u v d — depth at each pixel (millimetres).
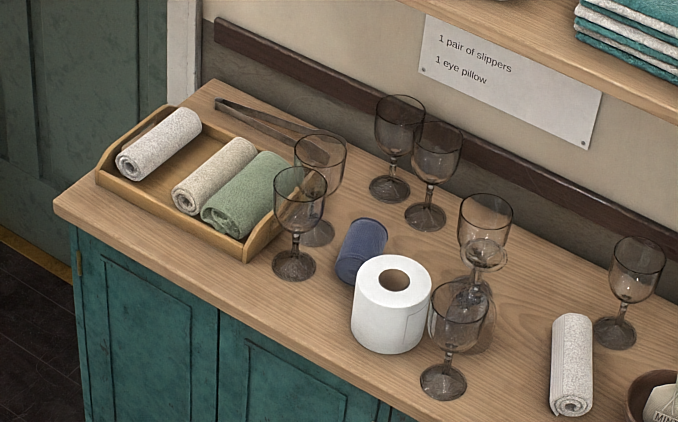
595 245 2083
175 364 2176
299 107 2303
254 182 2070
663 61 1585
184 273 1993
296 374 1994
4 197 3179
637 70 1612
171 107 2218
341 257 1972
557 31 1660
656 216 1982
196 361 2134
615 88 1592
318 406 2007
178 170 2155
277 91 2313
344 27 2143
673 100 1572
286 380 2018
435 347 1923
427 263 2051
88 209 2080
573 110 1960
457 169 2168
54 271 3163
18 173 3084
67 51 2734
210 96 2318
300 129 2248
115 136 2794
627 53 1618
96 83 2735
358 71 2177
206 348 2097
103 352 2293
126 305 2166
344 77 2188
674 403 1775
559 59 1618
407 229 2105
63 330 3029
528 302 2005
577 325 1904
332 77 2199
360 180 2183
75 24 2671
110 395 2354
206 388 2161
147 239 2041
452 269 2046
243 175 2077
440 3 1684
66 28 2695
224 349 2069
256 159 2109
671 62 1577
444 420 1823
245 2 2240
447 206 2153
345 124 2261
